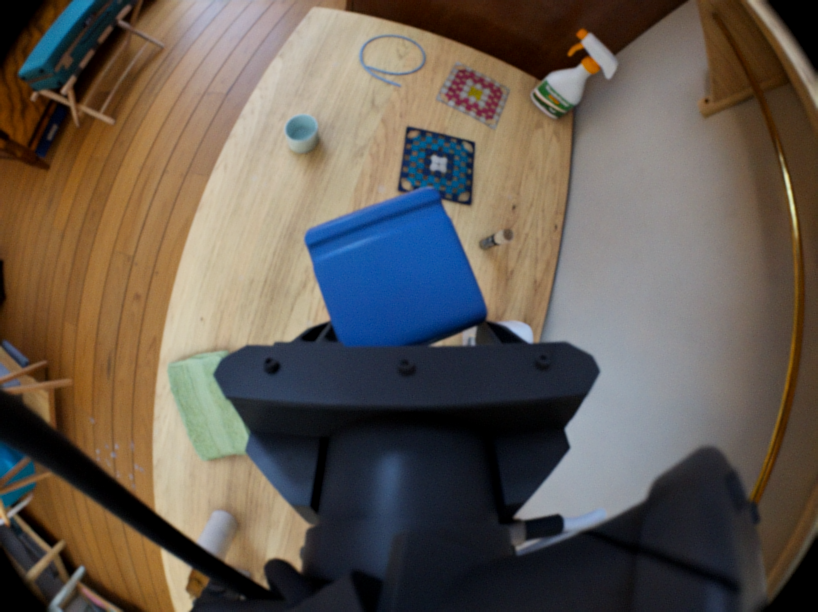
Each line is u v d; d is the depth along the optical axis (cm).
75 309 98.0
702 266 26.4
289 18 117.1
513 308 54.8
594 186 51.2
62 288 95.6
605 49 35.2
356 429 9.2
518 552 9.3
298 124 46.2
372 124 50.3
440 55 52.7
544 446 9.7
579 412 42.1
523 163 55.6
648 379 31.5
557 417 9.8
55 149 88.6
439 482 7.5
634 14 31.0
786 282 14.1
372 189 50.3
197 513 43.7
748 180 18.9
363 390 8.0
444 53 52.9
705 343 24.3
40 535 69.3
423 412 9.3
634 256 38.9
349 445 8.9
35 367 79.3
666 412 27.1
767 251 16.8
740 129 18.7
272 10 114.9
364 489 7.5
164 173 108.4
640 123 38.9
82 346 98.9
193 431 42.1
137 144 104.2
